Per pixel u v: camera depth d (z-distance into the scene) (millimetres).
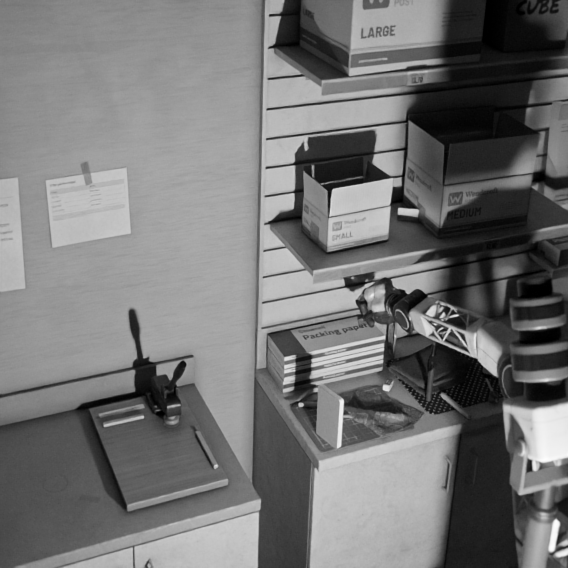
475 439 2844
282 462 2851
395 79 2409
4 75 2332
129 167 2554
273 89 2619
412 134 2777
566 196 3125
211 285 2796
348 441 2660
